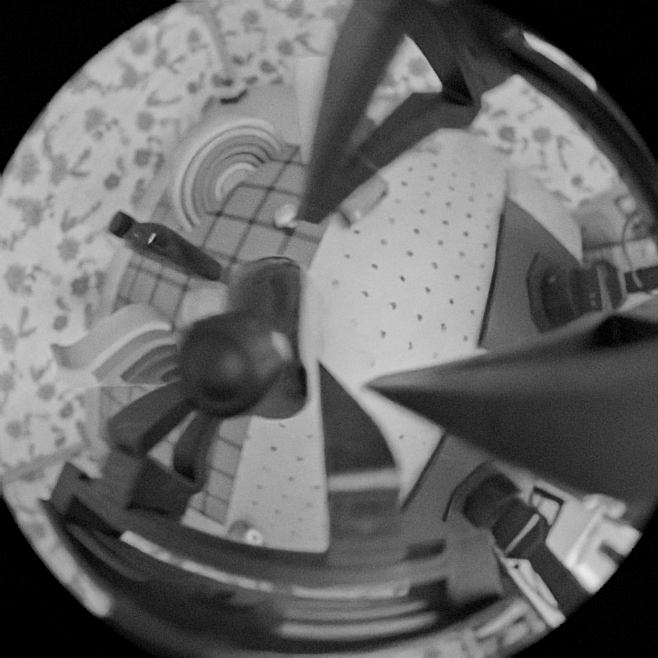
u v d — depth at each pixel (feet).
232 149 0.884
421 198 1.169
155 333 0.985
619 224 1.517
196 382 0.174
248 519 1.126
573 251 1.162
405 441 1.139
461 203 1.169
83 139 0.382
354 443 0.179
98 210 0.838
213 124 0.688
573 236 1.149
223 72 0.940
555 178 1.006
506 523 0.712
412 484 1.133
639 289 0.344
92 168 0.595
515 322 1.066
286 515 1.128
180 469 0.240
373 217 1.165
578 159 0.647
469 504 0.968
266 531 1.124
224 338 0.171
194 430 0.273
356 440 0.183
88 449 1.094
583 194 0.886
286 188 1.163
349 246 1.161
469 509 0.950
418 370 0.178
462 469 1.049
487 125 0.996
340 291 1.156
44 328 0.655
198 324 0.169
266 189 1.167
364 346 1.150
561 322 0.950
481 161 1.180
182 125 1.082
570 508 1.917
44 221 0.426
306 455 1.138
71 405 0.969
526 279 1.069
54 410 0.766
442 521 1.040
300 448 1.139
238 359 0.172
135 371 0.824
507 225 1.080
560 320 0.950
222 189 1.107
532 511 0.622
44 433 0.617
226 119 0.712
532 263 1.070
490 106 0.802
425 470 1.135
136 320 0.898
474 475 1.018
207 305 0.867
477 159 1.180
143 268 1.155
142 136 0.815
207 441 0.274
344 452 0.169
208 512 1.123
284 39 0.652
